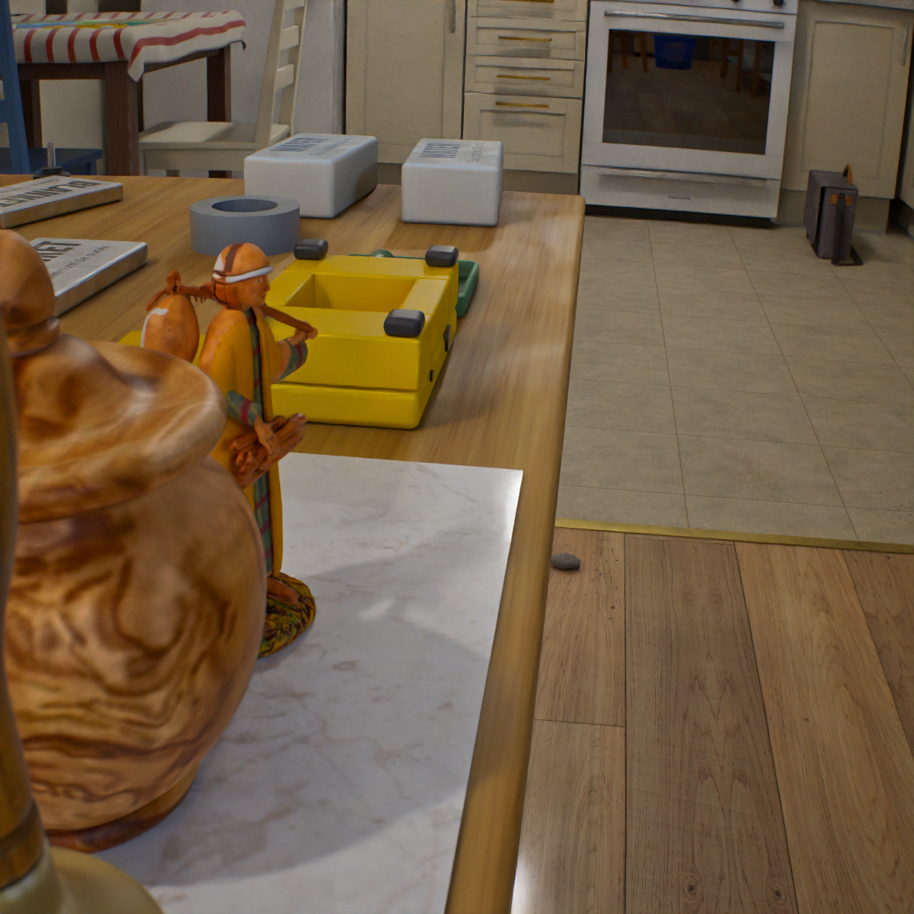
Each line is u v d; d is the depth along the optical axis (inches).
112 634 7.91
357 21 175.30
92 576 7.94
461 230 30.58
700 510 86.50
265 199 28.91
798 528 84.20
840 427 102.80
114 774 8.34
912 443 99.97
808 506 87.65
